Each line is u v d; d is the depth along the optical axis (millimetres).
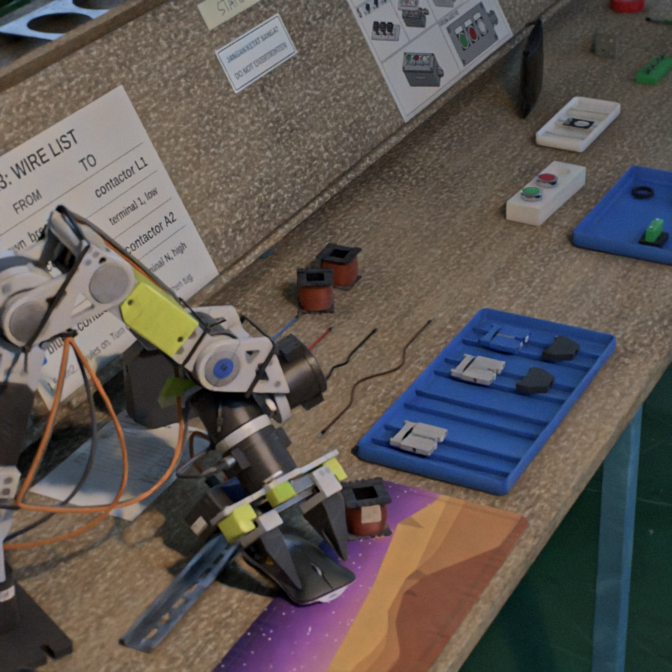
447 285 2223
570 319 2137
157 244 2129
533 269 2257
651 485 3249
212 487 1724
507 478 1801
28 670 1548
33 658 1583
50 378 1938
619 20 3093
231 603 1662
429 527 1758
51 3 3151
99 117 2103
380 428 1911
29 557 1734
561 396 1974
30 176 1989
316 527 1702
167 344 1578
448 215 2405
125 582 1695
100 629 1632
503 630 2889
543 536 1757
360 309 2172
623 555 2234
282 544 1638
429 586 1673
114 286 1517
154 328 1564
